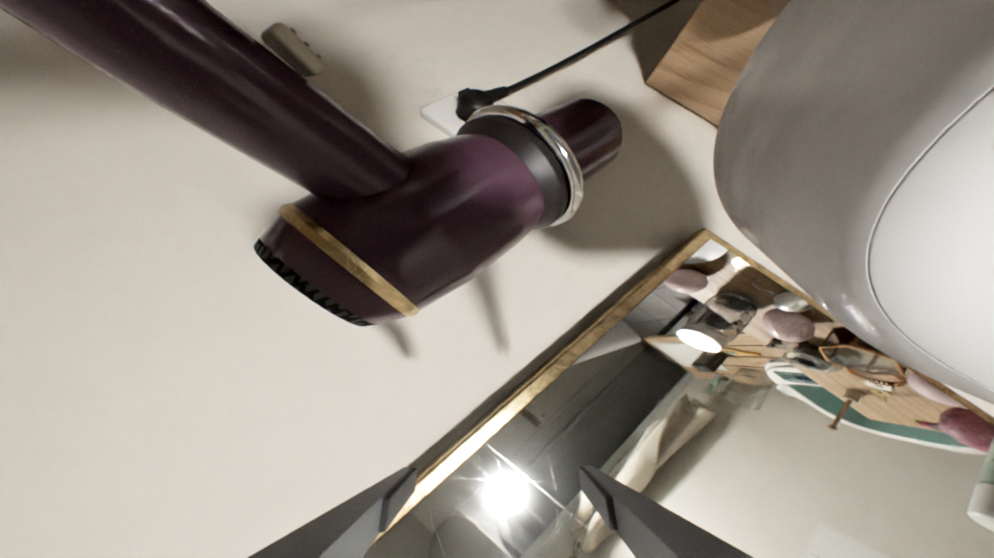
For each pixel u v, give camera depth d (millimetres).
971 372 56
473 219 127
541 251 263
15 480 170
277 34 82
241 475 183
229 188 248
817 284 66
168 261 222
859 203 51
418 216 115
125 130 255
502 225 138
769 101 82
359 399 205
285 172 101
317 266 108
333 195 112
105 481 174
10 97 253
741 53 285
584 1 408
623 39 389
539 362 229
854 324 66
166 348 202
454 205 122
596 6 408
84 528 166
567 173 146
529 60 351
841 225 54
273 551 57
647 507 76
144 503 173
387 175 113
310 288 110
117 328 202
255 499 180
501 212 135
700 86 326
